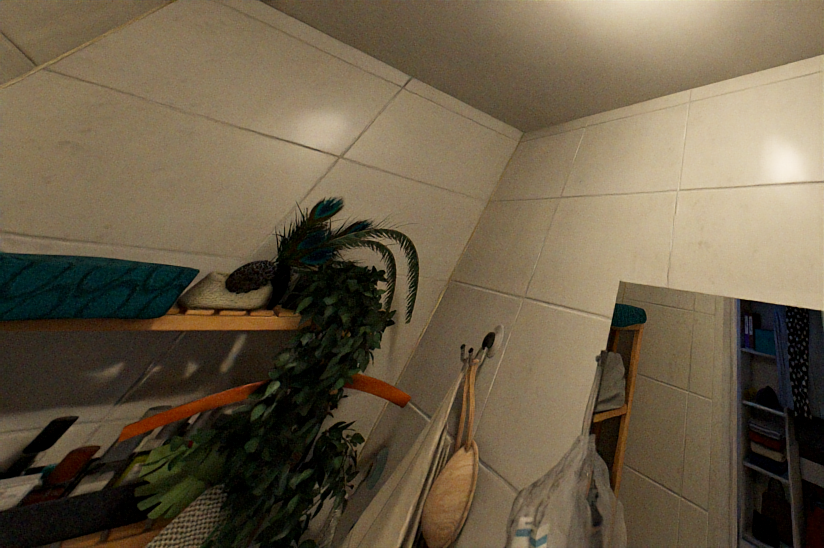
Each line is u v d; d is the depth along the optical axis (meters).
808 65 0.675
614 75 0.842
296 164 0.749
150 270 0.481
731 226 0.556
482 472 0.541
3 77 0.497
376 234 0.714
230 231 0.651
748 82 0.745
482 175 1.099
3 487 0.389
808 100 0.623
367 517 0.544
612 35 0.707
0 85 0.505
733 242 0.537
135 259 0.563
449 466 0.540
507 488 0.504
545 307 0.680
